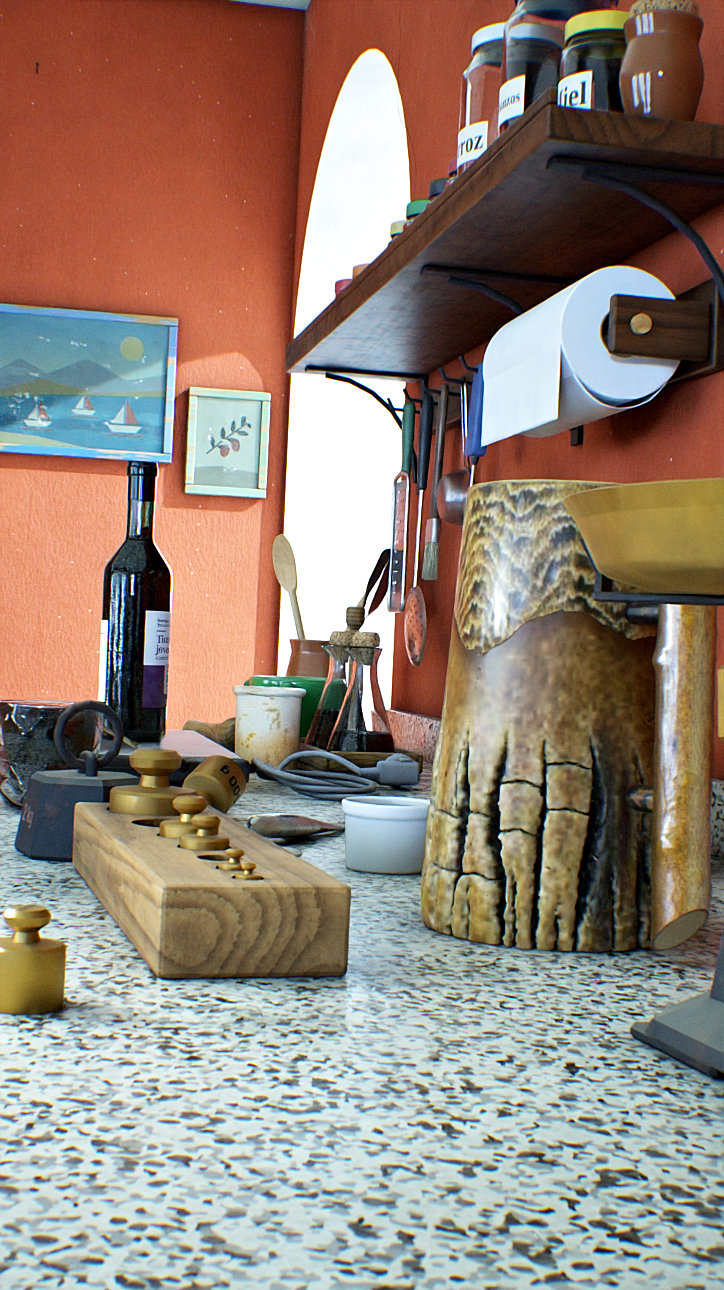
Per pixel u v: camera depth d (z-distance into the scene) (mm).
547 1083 567
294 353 2198
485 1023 654
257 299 3379
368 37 2746
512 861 821
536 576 829
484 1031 641
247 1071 566
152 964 718
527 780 821
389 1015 661
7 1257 387
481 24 2054
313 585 3394
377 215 3271
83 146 3297
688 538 560
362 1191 447
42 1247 394
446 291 1699
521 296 1706
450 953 800
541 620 826
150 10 3321
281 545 2281
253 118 3370
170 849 824
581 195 1314
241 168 3367
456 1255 402
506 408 1449
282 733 1809
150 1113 510
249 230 3373
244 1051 593
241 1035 616
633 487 569
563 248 1492
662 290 1327
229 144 3361
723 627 1287
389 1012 666
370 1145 488
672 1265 401
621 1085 569
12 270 3271
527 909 817
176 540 3351
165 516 3345
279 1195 440
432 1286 382
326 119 3102
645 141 1184
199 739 1808
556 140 1173
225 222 3362
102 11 3300
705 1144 503
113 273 3314
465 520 875
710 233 1341
